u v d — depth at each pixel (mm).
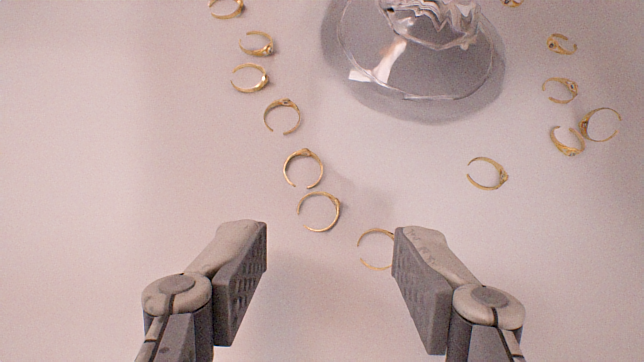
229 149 150
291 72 173
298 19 189
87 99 152
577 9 224
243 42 177
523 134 174
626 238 156
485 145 169
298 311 126
